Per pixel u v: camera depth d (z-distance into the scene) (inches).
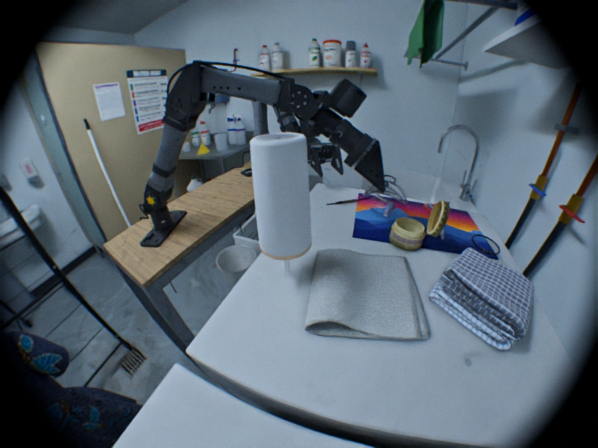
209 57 59.36
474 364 8.43
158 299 16.89
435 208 17.03
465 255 13.18
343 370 9.55
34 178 42.44
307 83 55.79
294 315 12.75
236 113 69.05
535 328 9.12
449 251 17.03
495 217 24.88
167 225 21.63
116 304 52.03
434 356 9.45
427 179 45.62
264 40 51.36
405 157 57.36
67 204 58.02
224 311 12.87
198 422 6.94
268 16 46.37
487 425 5.68
